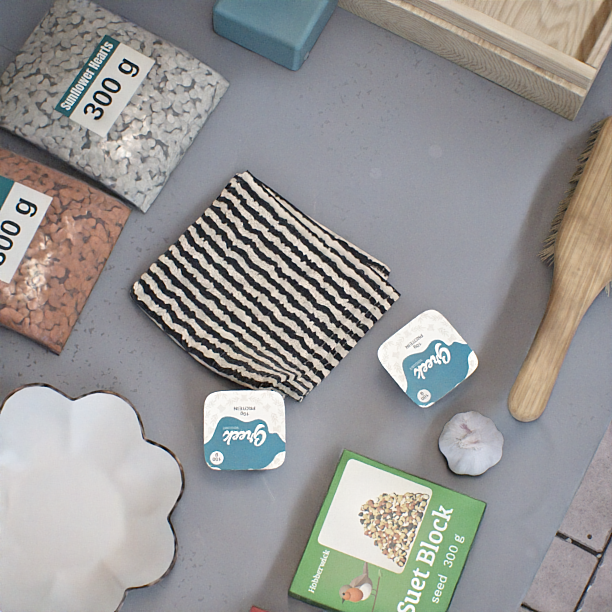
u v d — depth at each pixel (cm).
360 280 135.2
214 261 135.2
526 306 136.6
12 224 133.0
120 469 130.1
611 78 142.5
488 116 141.2
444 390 129.1
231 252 135.5
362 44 142.7
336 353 133.8
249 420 128.1
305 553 127.1
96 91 136.3
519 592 130.1
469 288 136.9
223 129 140.2
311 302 134.5
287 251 135.6
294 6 138.1
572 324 129.1
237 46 142.4
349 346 134.0
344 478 128.8
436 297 136.6
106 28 138.7
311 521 131.3
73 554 129.0
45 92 136.9
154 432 132.9
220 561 130.2
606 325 136.3
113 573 127.0
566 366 135.2
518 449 133.3
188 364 134.5
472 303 136.5
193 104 138.1
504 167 139.9
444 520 128.0
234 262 135.3
